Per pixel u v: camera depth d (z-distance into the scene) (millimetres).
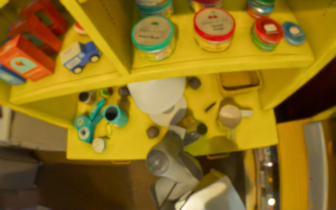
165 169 433
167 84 497
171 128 590
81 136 818
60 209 1645
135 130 830
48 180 1782
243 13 387
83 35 450
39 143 1229
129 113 861
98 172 1710
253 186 1311
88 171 1731
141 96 509
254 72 734
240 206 778
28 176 1622
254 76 743
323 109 888
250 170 1361
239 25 378
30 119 1155
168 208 426
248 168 1370
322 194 556
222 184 835
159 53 353
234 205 787
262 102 728
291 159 665
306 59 321
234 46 363
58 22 437
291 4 352
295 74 428
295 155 665
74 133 887
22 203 1746
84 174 1729
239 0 403
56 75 437
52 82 432
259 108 751
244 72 810
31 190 1782
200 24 327
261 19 320
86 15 205
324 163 603
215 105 796
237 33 372
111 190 1630
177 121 789
